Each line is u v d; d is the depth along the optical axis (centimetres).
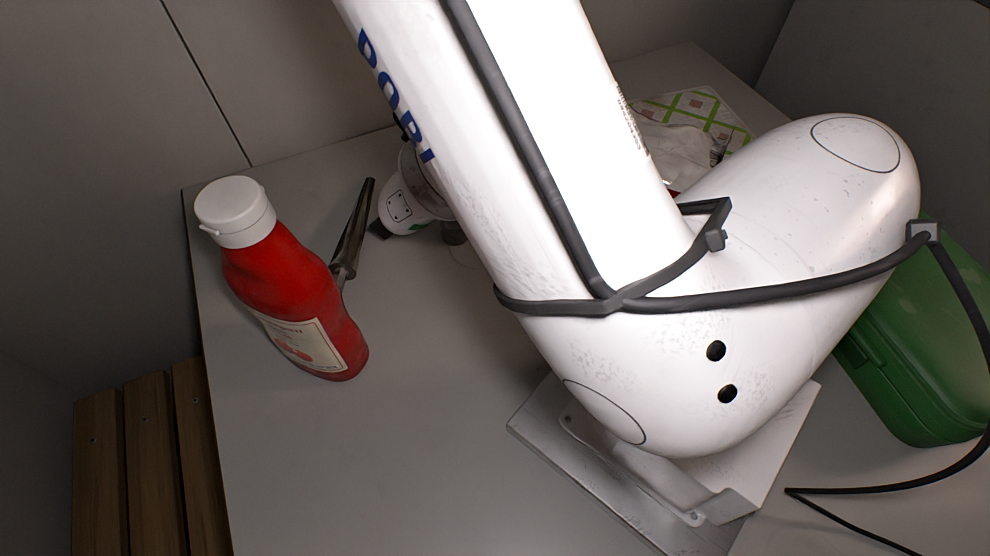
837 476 39.6
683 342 12.8
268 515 38.2
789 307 14.5
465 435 41.7
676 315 12.5
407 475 39.9
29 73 46.1
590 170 11.3
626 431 15.8
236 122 58.6
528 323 15.6
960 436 36.2
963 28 61.8
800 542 37.0
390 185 42.0
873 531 37.3
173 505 66.3
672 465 31.9
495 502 38.7
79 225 59.6
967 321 39.3
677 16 75.6
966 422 35.3
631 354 13.2
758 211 16.0
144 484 67.8
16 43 44.0
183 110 54.9
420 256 52.5
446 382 44.4
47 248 60.0
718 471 31.3
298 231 54.5
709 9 77.3
